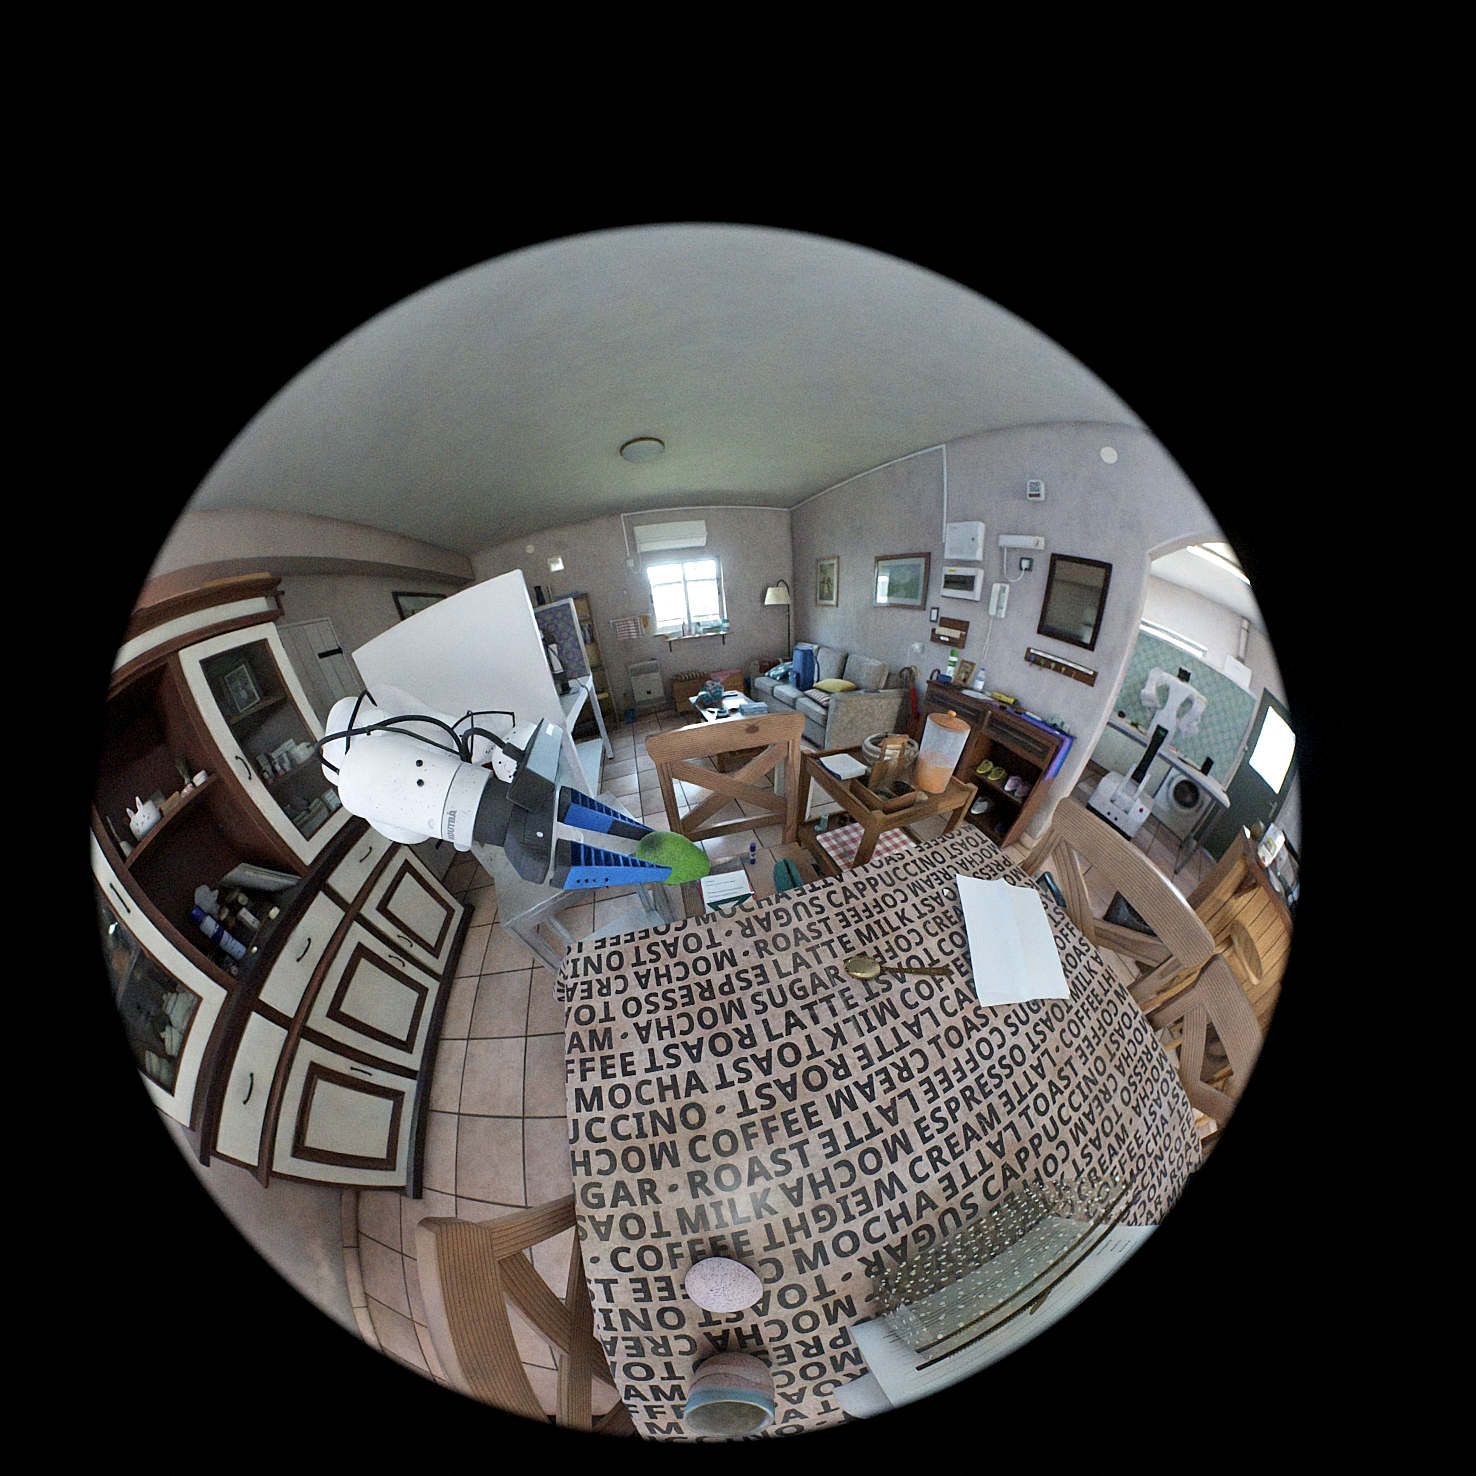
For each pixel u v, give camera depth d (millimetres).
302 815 616
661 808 2096
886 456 1018
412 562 1229
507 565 2230
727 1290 90
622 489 1668
